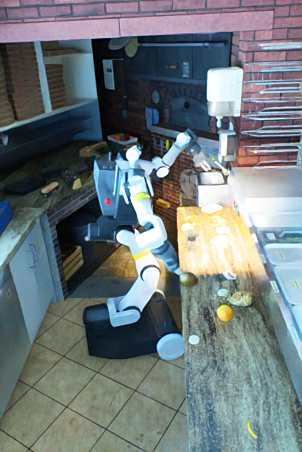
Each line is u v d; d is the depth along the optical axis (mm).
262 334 1585
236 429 1217
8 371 2249
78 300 3249
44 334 2897
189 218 2498
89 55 3938
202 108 3488
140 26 2217
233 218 2552
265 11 2162
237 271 2000
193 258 2131
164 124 3907
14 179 3380
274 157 2579
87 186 3235
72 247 3622
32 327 2657
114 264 3721
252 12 2166
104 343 2553
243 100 2403
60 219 3017
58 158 3894
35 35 2254
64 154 4014
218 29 2213
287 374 1399
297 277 1549
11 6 2191
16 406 2344
